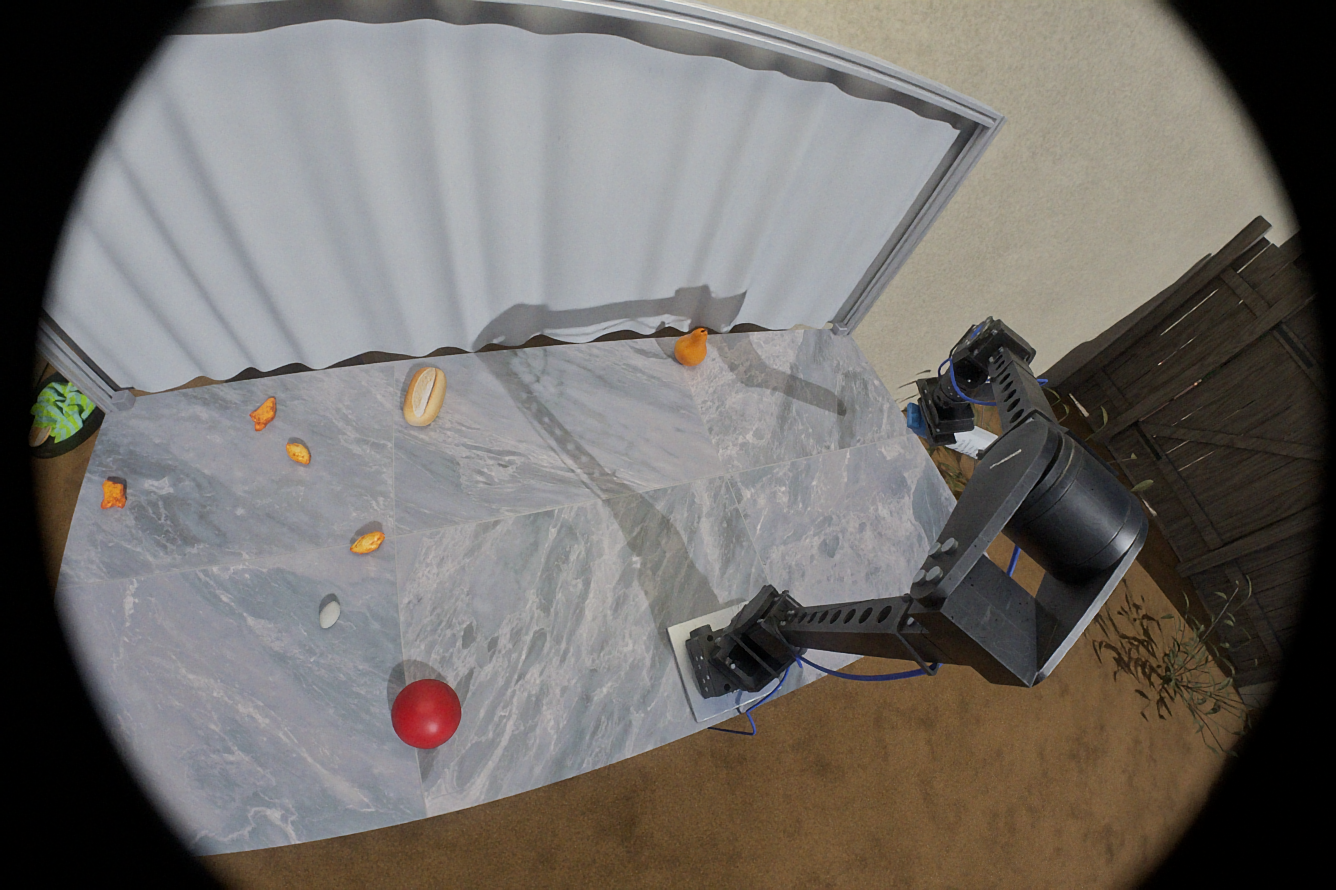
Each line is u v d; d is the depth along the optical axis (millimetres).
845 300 1139
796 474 885
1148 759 1496
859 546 827
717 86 577
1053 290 1679
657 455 829
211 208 460
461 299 741
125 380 586
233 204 461
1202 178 1240
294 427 671
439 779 474
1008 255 1367
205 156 399
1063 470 199
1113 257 1582
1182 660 1749
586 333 920
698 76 560
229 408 652
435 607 590
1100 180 1136
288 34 350
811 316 1146
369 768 457
